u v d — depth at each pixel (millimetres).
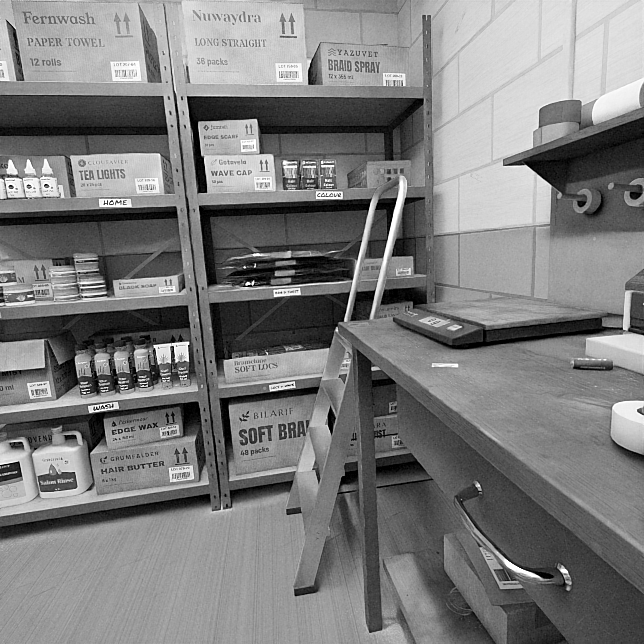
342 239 2192
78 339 2021
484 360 648
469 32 1469
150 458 1721
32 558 1545
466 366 622
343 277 2000
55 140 1871
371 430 1065
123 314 2043
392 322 1016
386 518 1652
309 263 1783
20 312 1504
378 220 2205
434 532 1556
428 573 1113
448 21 1600
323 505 1287
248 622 1222
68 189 1666
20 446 1734
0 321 1936
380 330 928
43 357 1597
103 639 1195
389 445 1930
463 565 1013
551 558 355
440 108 1724
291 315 2204
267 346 2141
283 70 1576
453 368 616
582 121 997
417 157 1988
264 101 1683
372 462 1080
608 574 296
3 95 1396
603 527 271
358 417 1058
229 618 1239
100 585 1396
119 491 1719
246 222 2085
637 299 633
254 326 2169
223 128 1594
